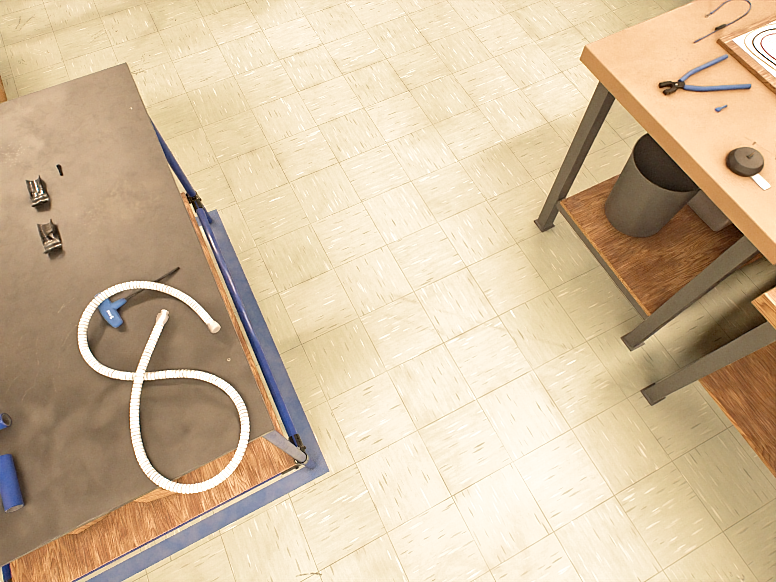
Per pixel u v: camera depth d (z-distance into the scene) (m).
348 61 2.428
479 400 1.739
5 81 2.388
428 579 1.516
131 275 1.132
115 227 1.186
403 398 1.744
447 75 2.384
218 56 2.449
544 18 2.540
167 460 0.965
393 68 2.406
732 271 1.287
